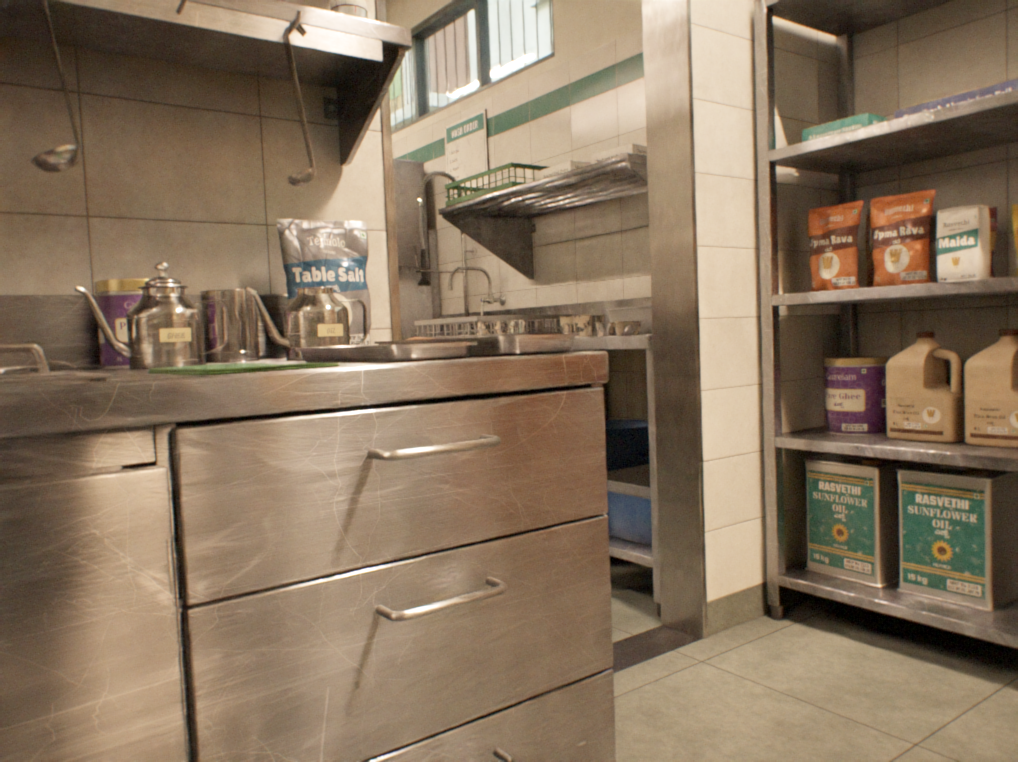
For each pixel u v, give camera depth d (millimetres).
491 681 925
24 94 1258
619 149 2797
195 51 1331
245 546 752
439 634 881
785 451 2457
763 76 2266
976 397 1992
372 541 830
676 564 2305
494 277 4173
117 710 690
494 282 4176
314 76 1480
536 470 957
